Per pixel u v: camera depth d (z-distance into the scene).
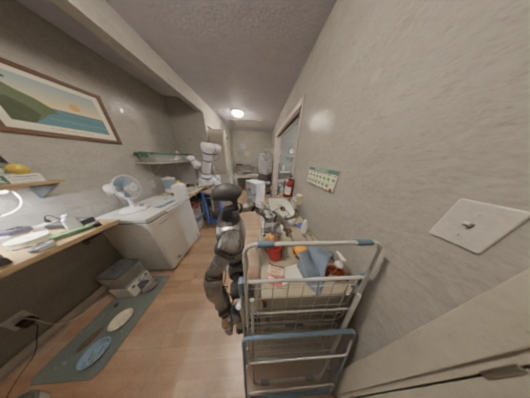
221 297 0.416
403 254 0.329
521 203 0.182
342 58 0.574
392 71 0.359
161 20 0.734
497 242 0.200
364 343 0.448
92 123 0.953
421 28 0.295
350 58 0.524
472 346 0.217
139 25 0.766
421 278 0.293
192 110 1.767
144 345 0.747
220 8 0.667
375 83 0.411
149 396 0.590
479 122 0.217
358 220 0.478
